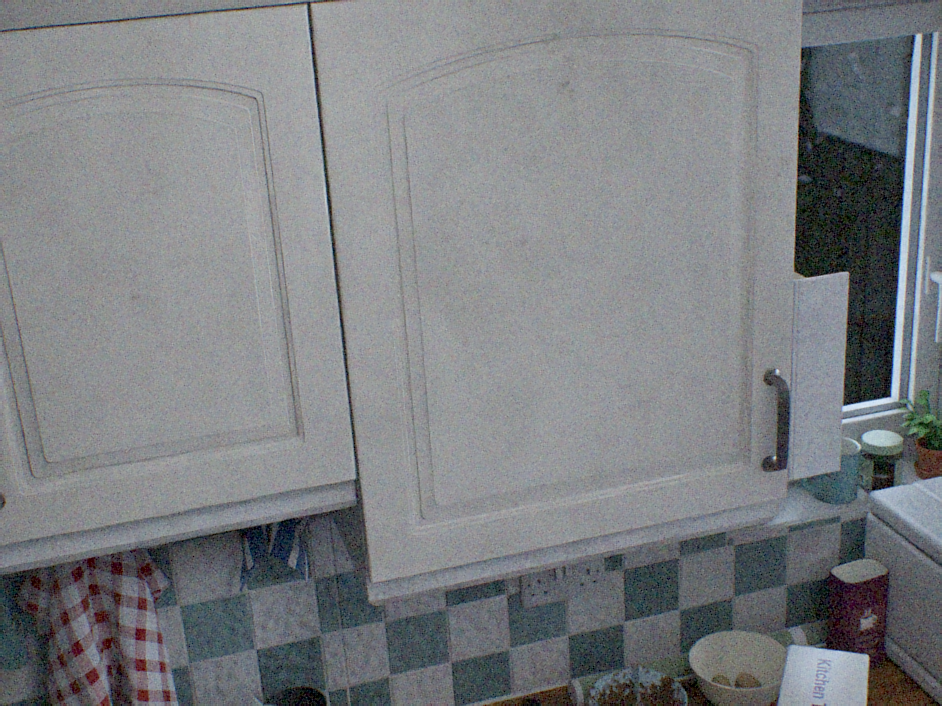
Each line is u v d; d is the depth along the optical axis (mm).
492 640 2089
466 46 1430
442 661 2075
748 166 1590
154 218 1394
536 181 1508
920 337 2304
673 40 1506
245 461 1520
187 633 1925
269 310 1470
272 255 1452
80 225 1374
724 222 1599
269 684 1995
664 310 1616
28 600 1789
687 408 1675
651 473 1697
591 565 2085
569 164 1513
